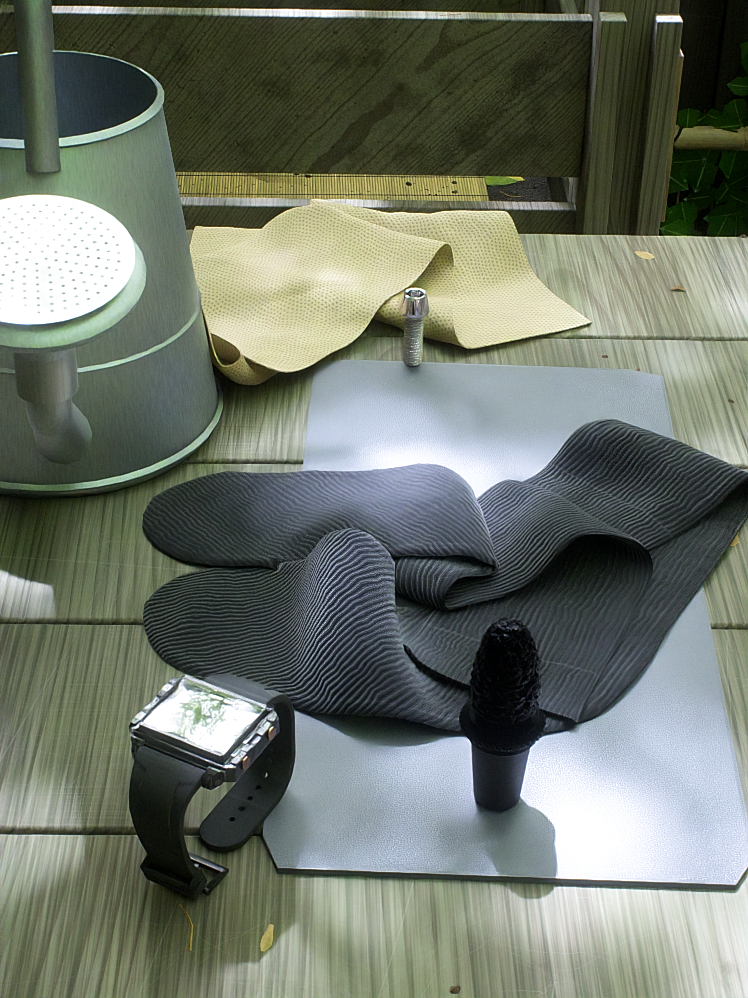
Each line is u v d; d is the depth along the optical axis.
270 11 1.692
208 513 0.860
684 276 1.072
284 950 0.649
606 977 0.642
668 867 0.682
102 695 0.758
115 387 0.855
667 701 0.759
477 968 0.645
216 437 0.920
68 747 0.732
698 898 0.674
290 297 1.010
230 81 1.717
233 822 0.694
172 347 0.871
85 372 0.846
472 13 1.700
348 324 0.997
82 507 0.868
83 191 0.812
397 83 1.721
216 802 0.709
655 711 0.754
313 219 1.057
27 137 0.794
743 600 0.821
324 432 0.920
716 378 0.978
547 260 1.084
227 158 1.758
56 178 0.806
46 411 0.578
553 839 0.693
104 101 0.895
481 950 0.651
